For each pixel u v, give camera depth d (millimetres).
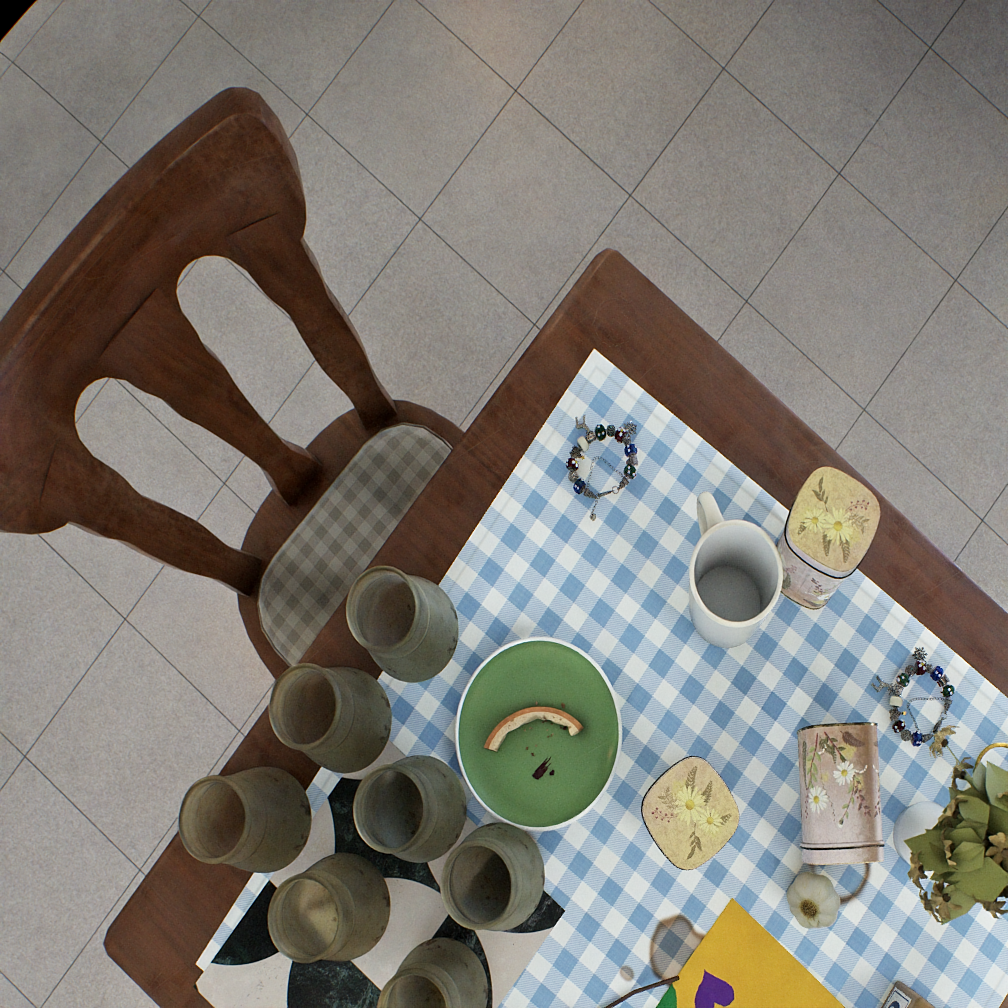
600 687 641
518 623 656
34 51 1451
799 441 662
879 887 648
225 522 1418
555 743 643
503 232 1438
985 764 652
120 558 1415
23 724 1404
